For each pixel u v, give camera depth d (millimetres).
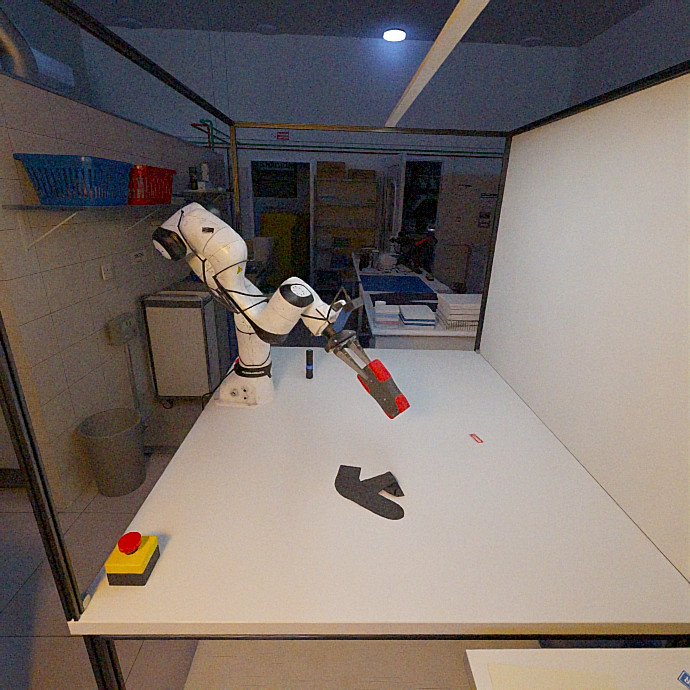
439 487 1017
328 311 1056
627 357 957
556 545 854
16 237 1663
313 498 966
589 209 1115
